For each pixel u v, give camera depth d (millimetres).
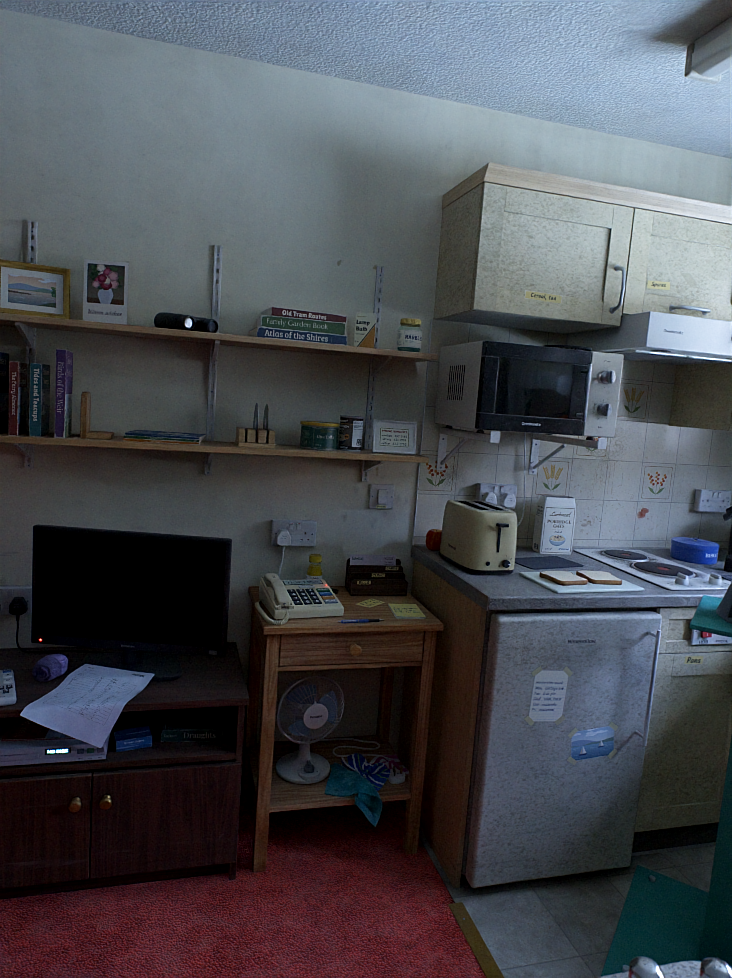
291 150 2095
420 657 1998
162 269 2042
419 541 2375
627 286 2105
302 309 2168
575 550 2472
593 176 2373
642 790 2039
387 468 2316
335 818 2228
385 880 1957
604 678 1911
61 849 1757
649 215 2092
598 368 2037
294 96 2076
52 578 1915
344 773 2113
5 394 1899
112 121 1954
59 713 1700
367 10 1726
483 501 2232
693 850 2196
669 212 2106
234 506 2195
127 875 1863
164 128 1992
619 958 1719
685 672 2023
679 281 2161
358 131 2140
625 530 2596
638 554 2435
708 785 2116
